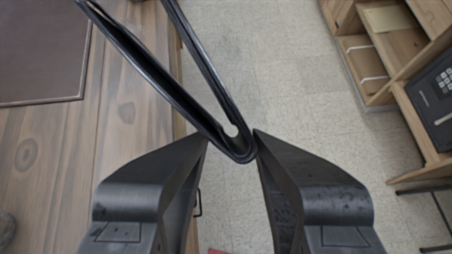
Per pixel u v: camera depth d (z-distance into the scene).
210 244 1.261
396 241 1.276
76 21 0.648
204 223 1.303
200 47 0.112
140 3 0.686
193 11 1.970
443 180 1.414
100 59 0.602
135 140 0.513
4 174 0.480
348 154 1.474
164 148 0.106
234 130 1.533
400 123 1.566
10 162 0.490
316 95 1.648
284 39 1.855
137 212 0.071
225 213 1.325
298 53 1.799
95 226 0.071
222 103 0.135
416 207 1.349
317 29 1.902
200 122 0.126
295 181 0.076
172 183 0.082
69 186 0.472
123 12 0.671
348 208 0.069
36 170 0.484
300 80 1.698
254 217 1.318
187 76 1.702
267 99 1.630
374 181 1.407
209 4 2.006
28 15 0.655
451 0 0.920
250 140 0.115
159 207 0.072
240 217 1.317
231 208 1.336
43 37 0.623
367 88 1.507
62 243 0.430
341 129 1.544
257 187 1.386
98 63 0.597
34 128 0.522
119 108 0.545
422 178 1.329
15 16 0.653
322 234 0.068
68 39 0.621
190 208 0.112
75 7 0.670
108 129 0.523
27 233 0.436
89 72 0.585
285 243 0.099
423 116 1.150
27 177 0.478
